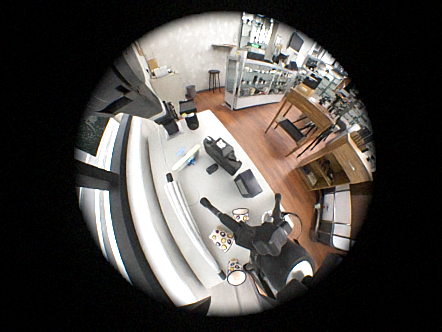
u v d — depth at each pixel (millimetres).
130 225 143
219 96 1803
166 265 124
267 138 1307
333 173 718
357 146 371
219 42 971
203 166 287
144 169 249
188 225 182
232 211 218
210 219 222
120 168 192
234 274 137
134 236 134
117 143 229
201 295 108
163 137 330
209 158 300
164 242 163
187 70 1261
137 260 99
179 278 113
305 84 553
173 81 844
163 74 711
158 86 784
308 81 510
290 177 1050
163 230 189
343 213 454
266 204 246
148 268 106
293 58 1693
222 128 364
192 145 319
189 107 254
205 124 370
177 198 205
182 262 162
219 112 1504
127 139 267
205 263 165
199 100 1687
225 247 155
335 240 394
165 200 231
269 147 1232
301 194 953
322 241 571
